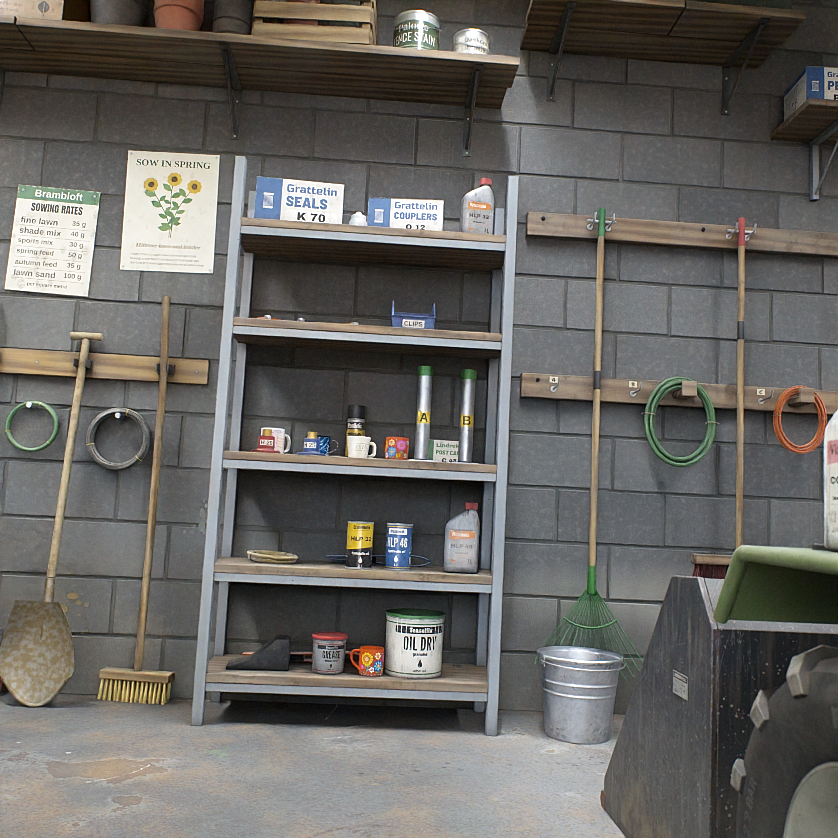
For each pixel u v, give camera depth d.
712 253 3.223
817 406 3.089
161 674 2.827
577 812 1.999
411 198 3.173
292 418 3.059
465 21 3.265
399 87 3.100
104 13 2.906
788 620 1.197
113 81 3.151
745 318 3.203
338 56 2.904
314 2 2.983
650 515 3.096
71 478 2.982
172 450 3.016
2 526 2.950
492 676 2.654
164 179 3.119
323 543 3.012
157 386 3.037
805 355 3.201
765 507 3.126
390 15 3.249
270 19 3.216
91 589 2.944
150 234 3.093
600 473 3.103
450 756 2.399
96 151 3.118
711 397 3.118
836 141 3.271
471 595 3.026
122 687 2.859
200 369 3.030
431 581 2.677
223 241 3.110
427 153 3.197
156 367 2.962
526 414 3.109
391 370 3.101
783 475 3.145
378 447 3.062
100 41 2.884
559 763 2.381
